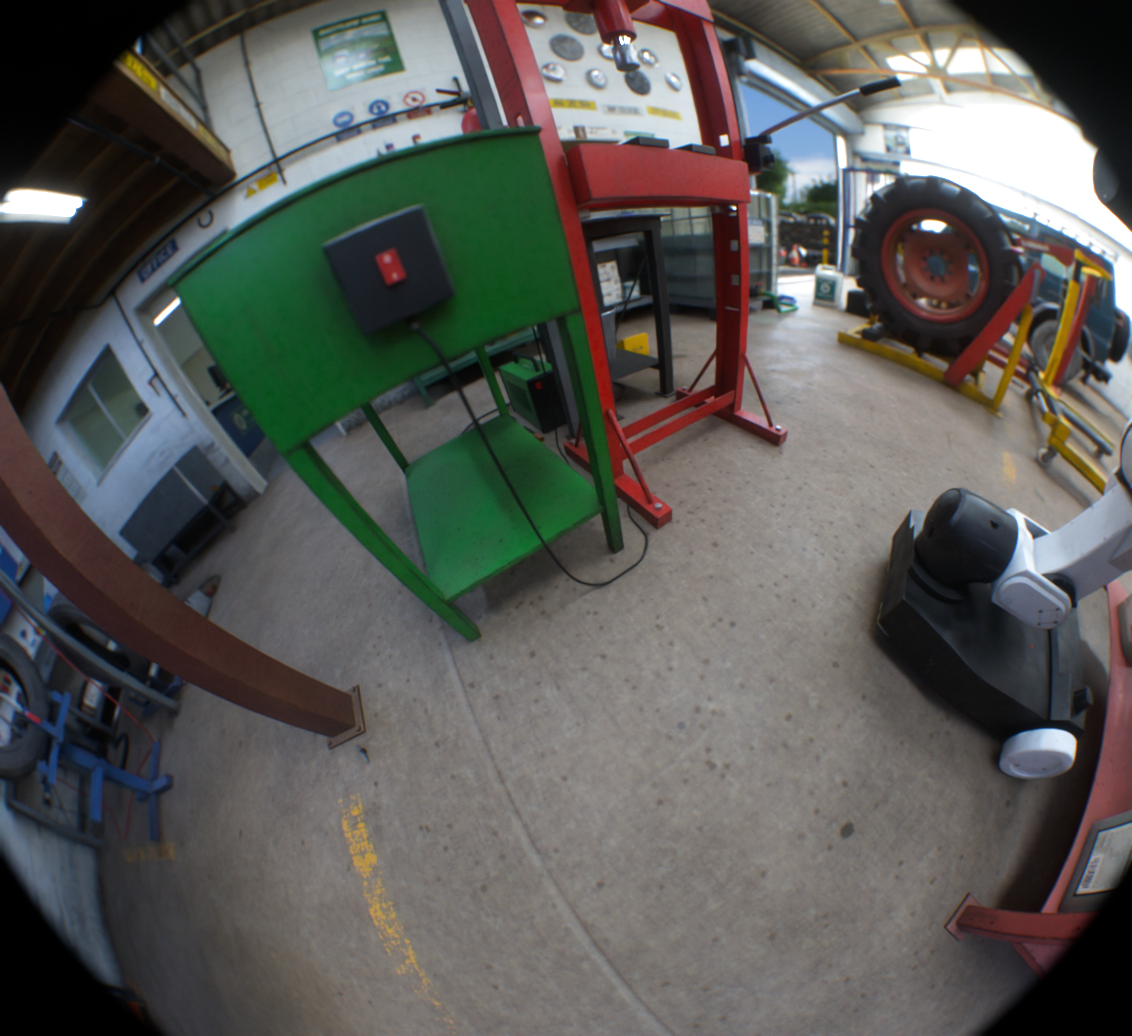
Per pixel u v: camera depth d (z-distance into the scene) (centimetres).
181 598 143.3
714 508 89.9
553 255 35.7
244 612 109.9
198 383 356.5
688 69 28.9
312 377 30.2
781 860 31.6
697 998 15.5
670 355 129.0
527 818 47.9
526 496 83.8
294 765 59.0
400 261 25.0
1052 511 40.5
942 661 34.4
